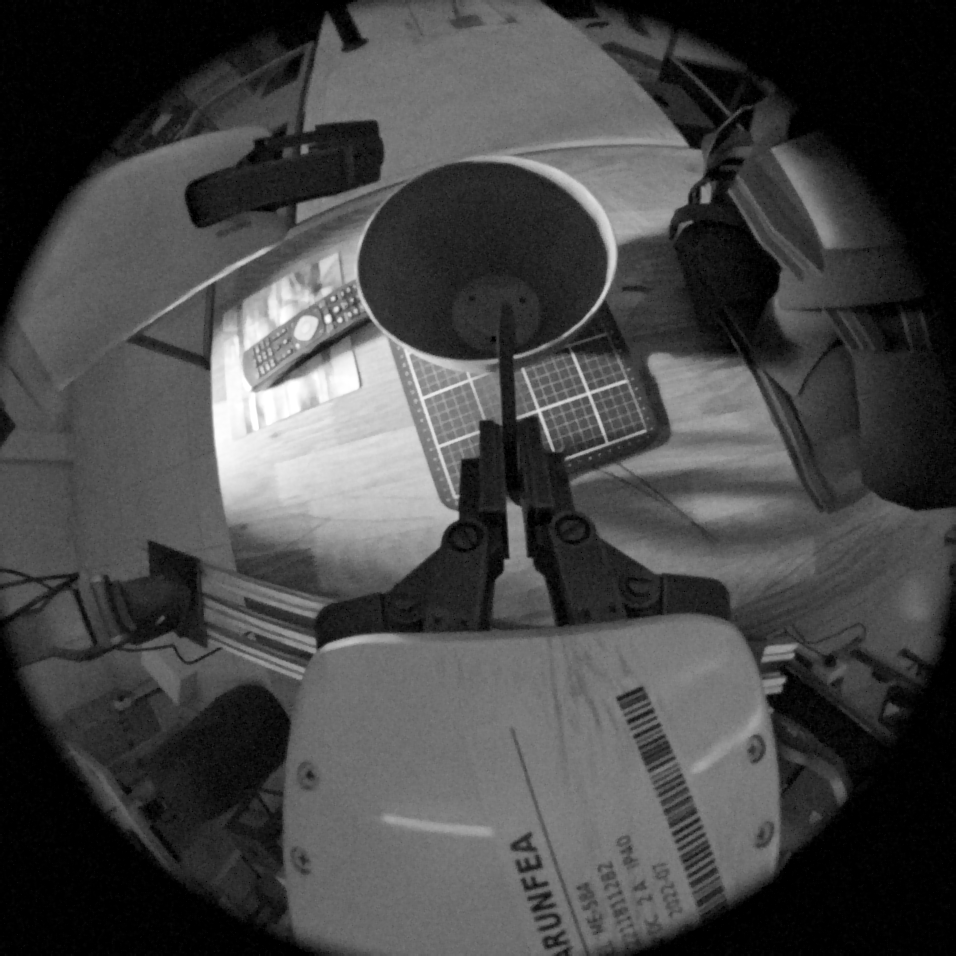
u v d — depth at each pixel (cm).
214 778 73.0
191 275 6.9
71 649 18.0
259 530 36.5
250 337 36.6
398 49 34.5
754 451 29.1
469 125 32.7
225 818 135.3
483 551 8.6
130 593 27.8
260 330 36.4
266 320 36.3
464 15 32.6
